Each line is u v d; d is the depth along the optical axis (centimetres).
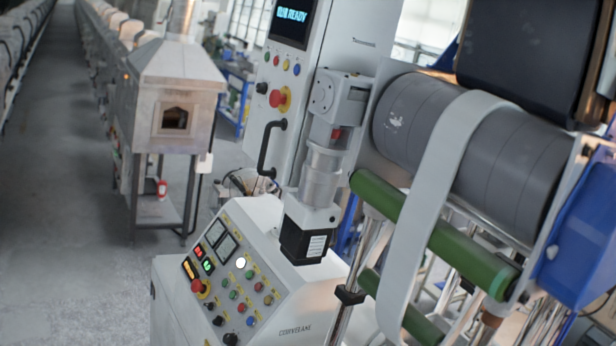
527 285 56.7
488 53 73.3
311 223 89.9
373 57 93.2
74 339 197.4
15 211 284.3
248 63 561.5
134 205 282.0
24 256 242.4
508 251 87.4
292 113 90.9
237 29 943.3
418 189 70.8
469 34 76.6
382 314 79.1
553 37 62.1
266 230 117.3
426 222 68.7
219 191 164.4
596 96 60.5
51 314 207.0
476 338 64.6
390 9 90.2
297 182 96.2
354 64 91.4
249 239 116.1
